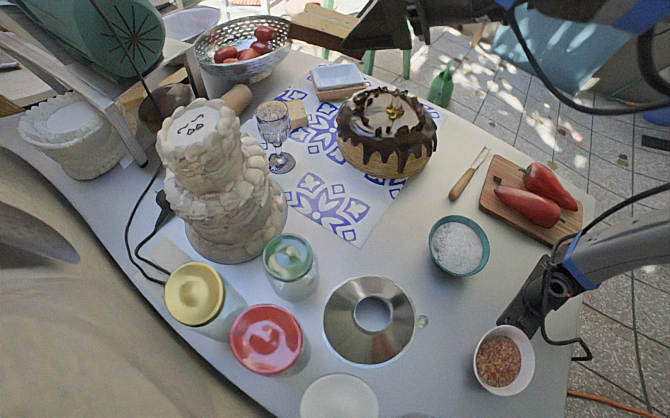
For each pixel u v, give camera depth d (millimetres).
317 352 437
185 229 536
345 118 576
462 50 2310
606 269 301
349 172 610
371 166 584
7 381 145
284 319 334
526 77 2183
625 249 273
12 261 238
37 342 173
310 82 760
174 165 348
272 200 544
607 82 2082
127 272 486
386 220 558
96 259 434
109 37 400
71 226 467
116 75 480
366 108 583
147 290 471
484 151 650
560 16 219
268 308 339
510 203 540
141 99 721
